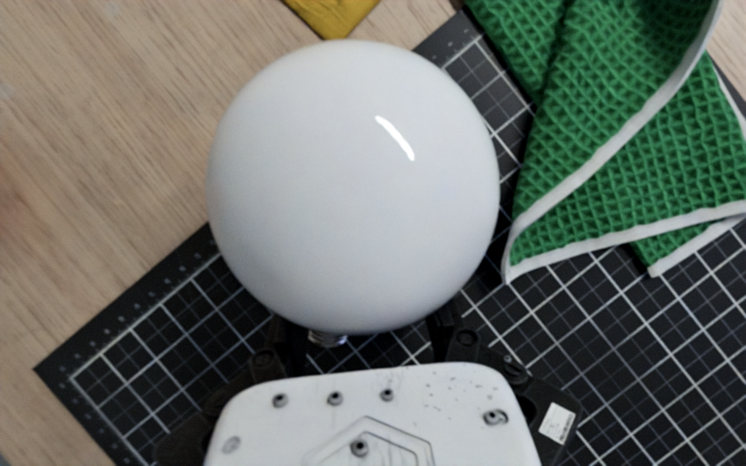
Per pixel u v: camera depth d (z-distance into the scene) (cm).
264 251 12.1
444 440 11.0
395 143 11.2
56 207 24.0
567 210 23.1
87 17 23.3
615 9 21.7
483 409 11.9
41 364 24.2
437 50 23.0
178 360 24.1
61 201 23.9
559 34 22.4
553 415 13.7
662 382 23.9
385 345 23.9
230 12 23.2
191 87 23.5
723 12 23.0
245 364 24.1
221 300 23.9
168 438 14.1
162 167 23.8
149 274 23.8
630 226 22.6
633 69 21.5
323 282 12.1
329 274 11.9
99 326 24.0
